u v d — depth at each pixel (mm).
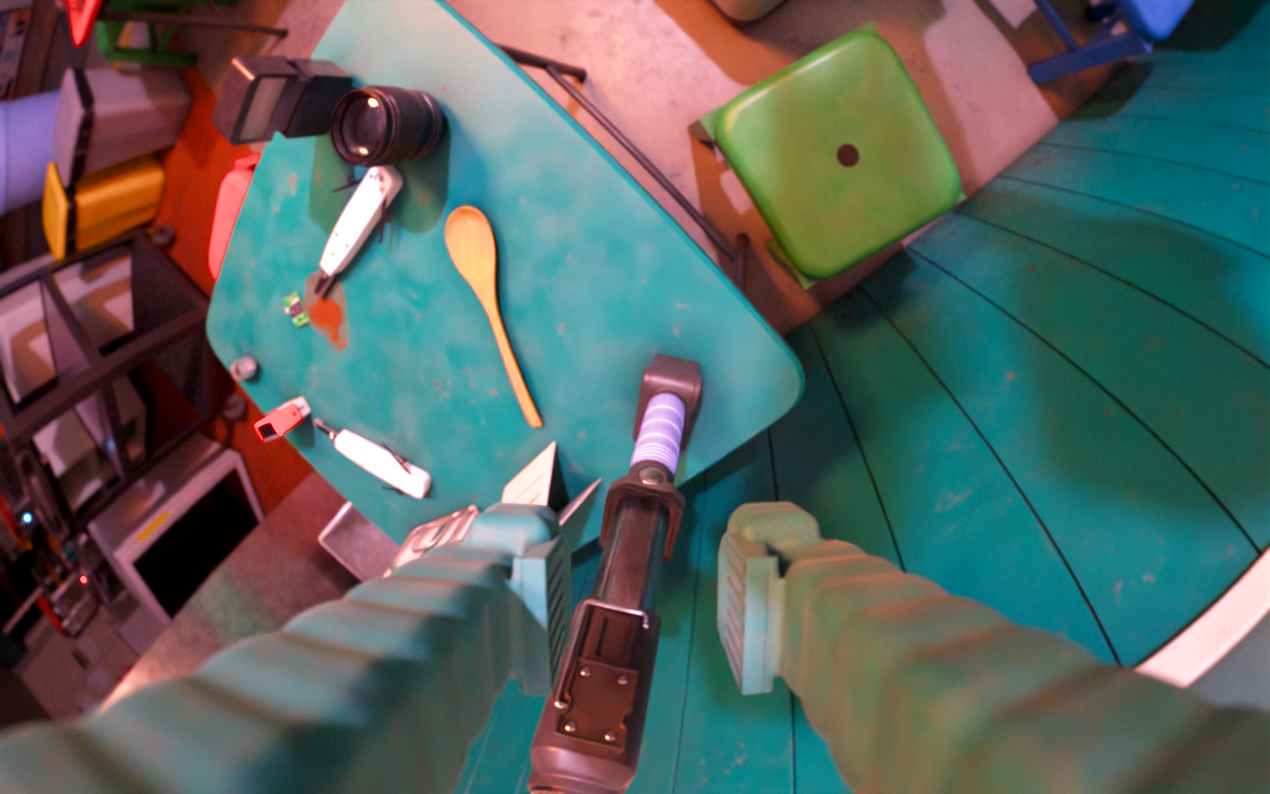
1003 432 465
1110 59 516
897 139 557
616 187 380
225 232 759
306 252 444
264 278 467
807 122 570
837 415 757
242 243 452
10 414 438
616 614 190
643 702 160
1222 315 266
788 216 622
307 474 1682
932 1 783
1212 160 348
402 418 512
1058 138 783
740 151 596
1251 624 102
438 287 438
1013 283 629
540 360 454
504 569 111
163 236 1254
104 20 375
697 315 415
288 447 1638
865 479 596
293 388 528
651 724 491
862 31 514
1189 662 134
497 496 537
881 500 548
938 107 885
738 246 956
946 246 877
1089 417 374
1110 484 306
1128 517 268
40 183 706
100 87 666
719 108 611
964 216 903
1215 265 297
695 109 980
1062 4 690
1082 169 645
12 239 1748
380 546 1559
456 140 378
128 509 1186
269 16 947
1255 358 208
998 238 744
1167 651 157
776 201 616
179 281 1175
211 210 1246
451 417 499
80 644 1908
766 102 565
